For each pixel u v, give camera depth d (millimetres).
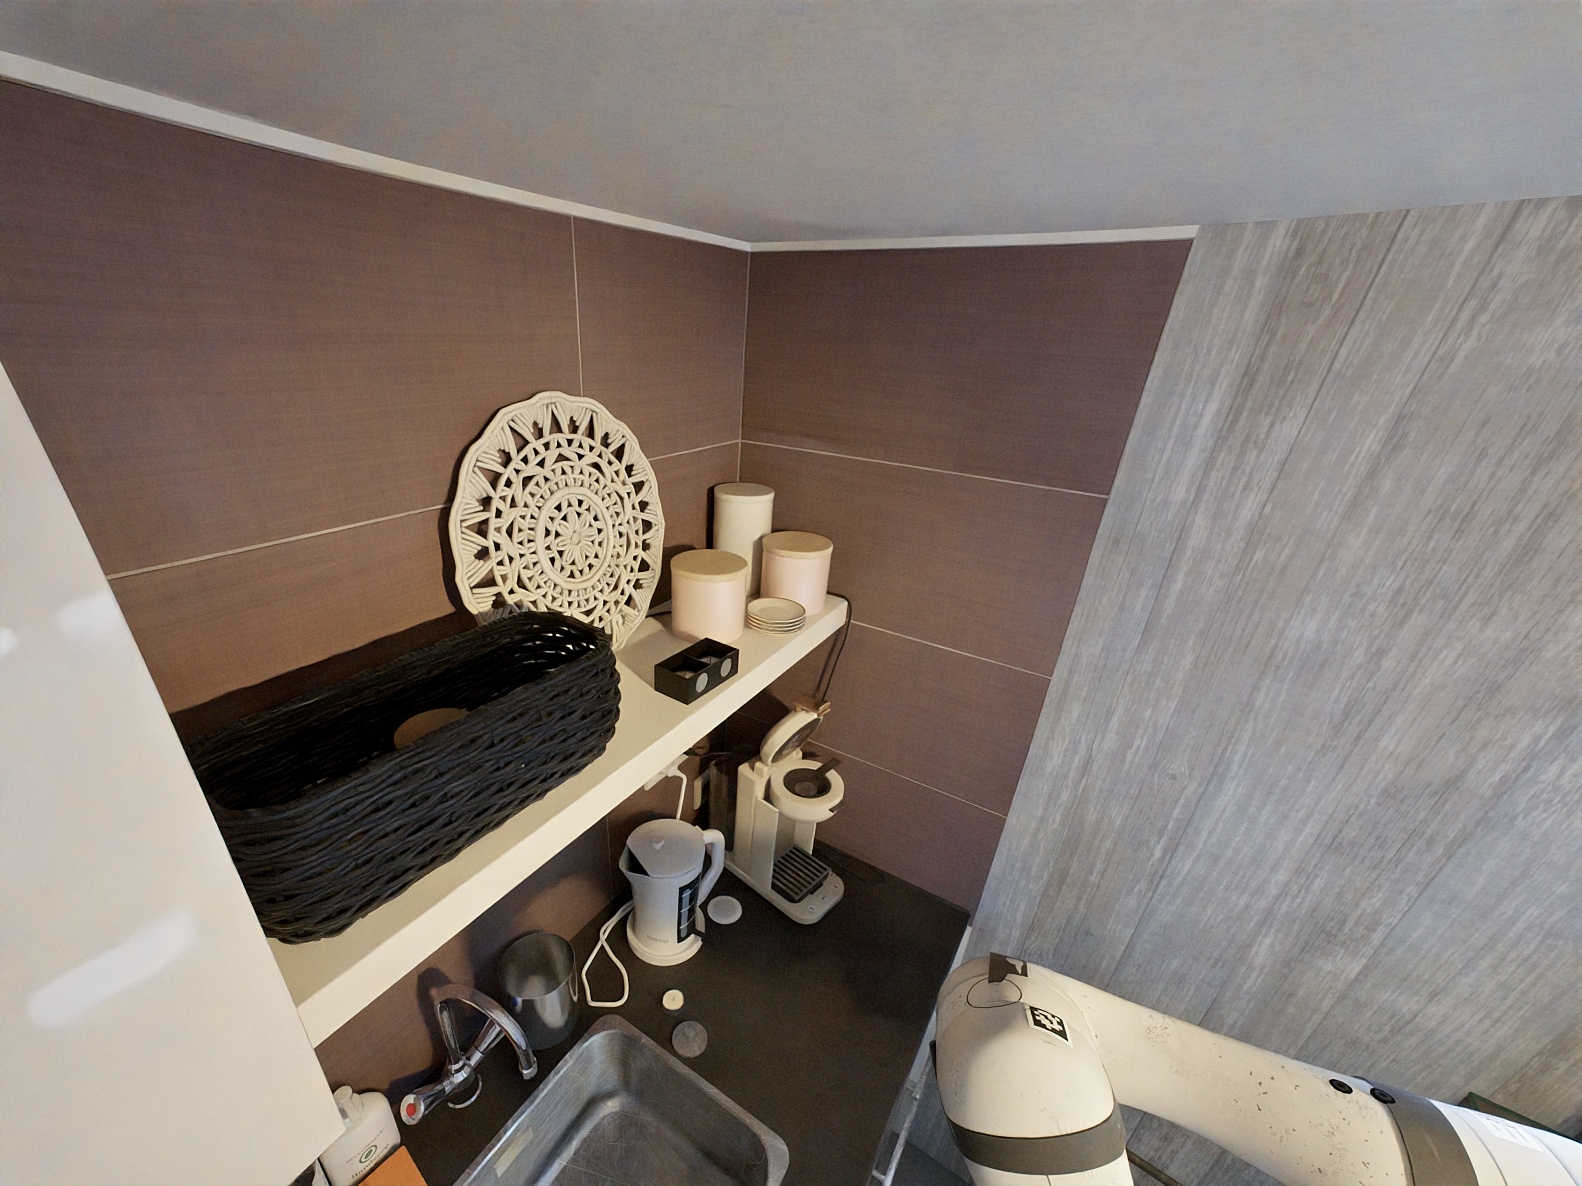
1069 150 469
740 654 978
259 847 428
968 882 1276
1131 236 783
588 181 632
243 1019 334
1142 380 830
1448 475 717
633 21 296
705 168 560
